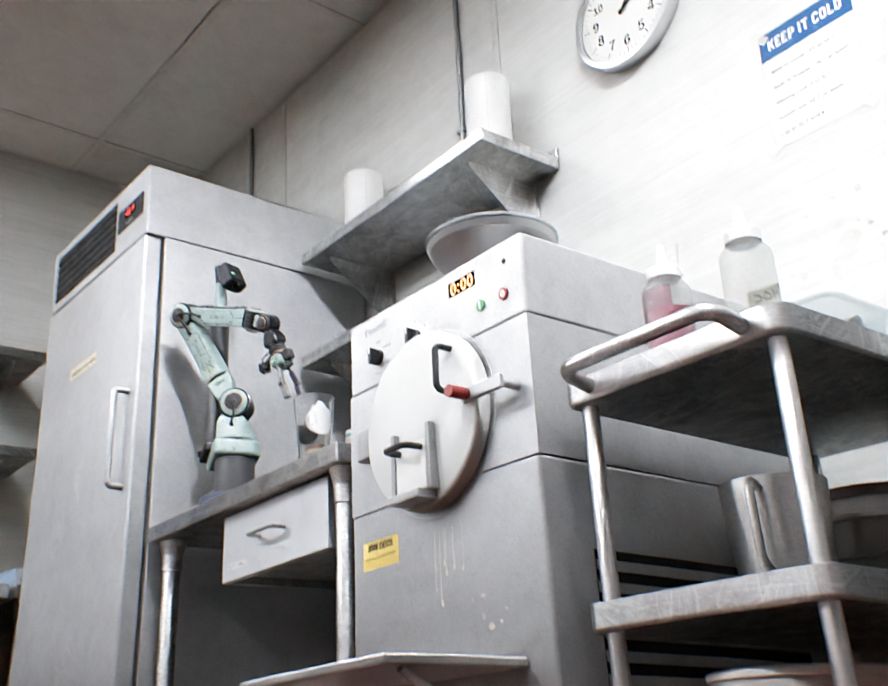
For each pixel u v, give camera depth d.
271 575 2.504
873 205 2.131
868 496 1.692
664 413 1.741
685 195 2.511
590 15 2.861
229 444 2.724
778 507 1.545
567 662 1.597
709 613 1.419
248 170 4.425
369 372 2.130
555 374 1.783
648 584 1.755
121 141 4.509
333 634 3.041
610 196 2.707
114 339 3.112
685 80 2.586
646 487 1.831
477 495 1.797
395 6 3.736
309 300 3.364
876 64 2.194
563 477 1.717
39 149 4.546
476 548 1.773
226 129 4.452
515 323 1.806
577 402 1.680
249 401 2.799
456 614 1.781
